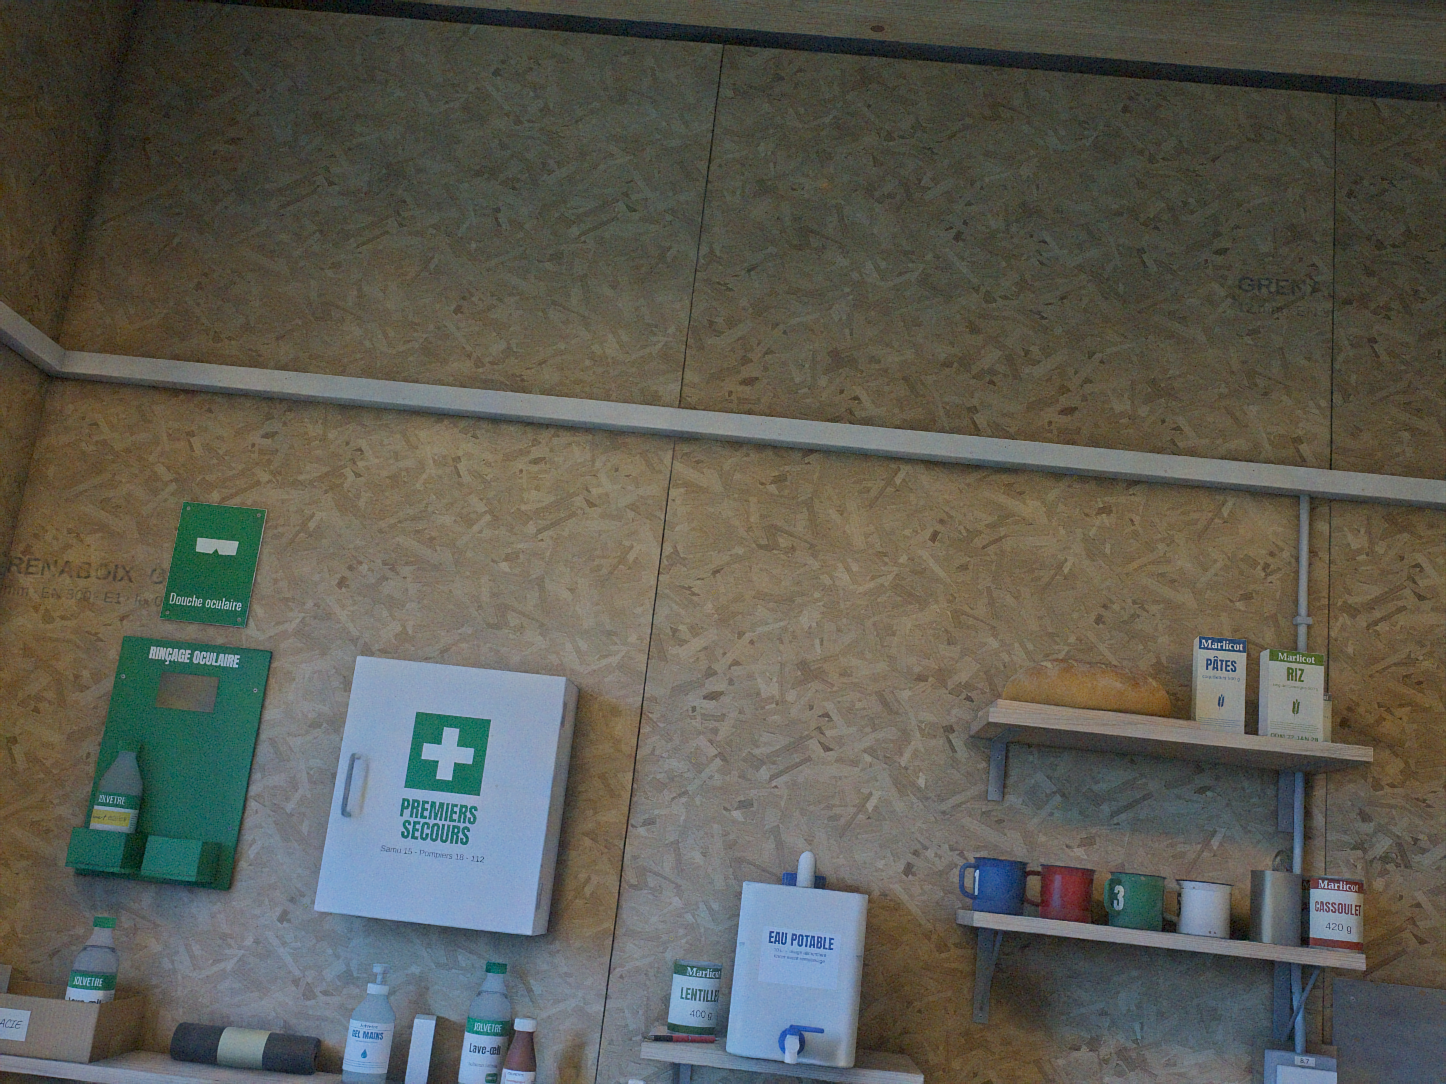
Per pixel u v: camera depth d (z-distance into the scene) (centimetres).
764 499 249.2
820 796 237.1
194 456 253.9
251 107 269.6
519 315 258.4
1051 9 253.5
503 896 220.1
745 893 204.6
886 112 265.8
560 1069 228.3
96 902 236.4
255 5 296.8
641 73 269.0
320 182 265.6
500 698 227.2
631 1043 229.0
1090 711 218.0
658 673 242.6
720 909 233.4
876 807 236.5
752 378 254.4
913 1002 229.2
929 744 238.6
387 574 247.9
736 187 263.1
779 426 248.0
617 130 266.4
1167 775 236.4
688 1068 227.2
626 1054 228.6
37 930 235.6
